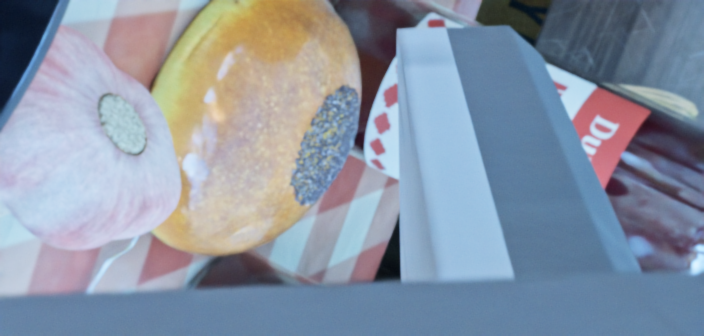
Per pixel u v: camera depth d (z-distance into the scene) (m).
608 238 0.070
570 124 0.088
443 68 0.093
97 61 0.382
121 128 0.375
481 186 0.075
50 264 0.454
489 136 0.082
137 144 0.377
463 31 0.101
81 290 0.478
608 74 0.694
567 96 0.513
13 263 0.436
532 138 0.081
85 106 0.369
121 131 0.374
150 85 0.459
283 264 0.618
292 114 0.463
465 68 0.093
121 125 0.375
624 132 0.504
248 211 0.470
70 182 0.362
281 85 0.459
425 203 0.074
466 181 0.076
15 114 0.357
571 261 0.066
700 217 0.493
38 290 0.455
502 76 0.091
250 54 0.456
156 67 0.458
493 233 0.069
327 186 0.496
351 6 0.540
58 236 0.368
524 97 0.088
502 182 0.075
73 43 0.379
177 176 0.392
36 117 0.358
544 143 0.080
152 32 0.447
